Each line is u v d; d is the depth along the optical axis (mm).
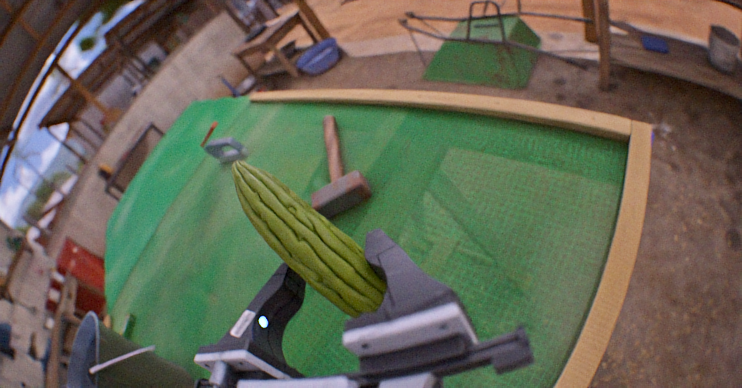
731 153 654
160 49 9552
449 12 2490
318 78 2903
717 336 446
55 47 2129
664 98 999
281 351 152
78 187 2816
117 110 8161
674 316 612
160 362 441
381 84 2244
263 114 997
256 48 3041
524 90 1517
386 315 100
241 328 145
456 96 536
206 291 619
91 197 2996
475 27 1653
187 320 599
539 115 419
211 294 603
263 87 3461
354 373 106
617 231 274
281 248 162
